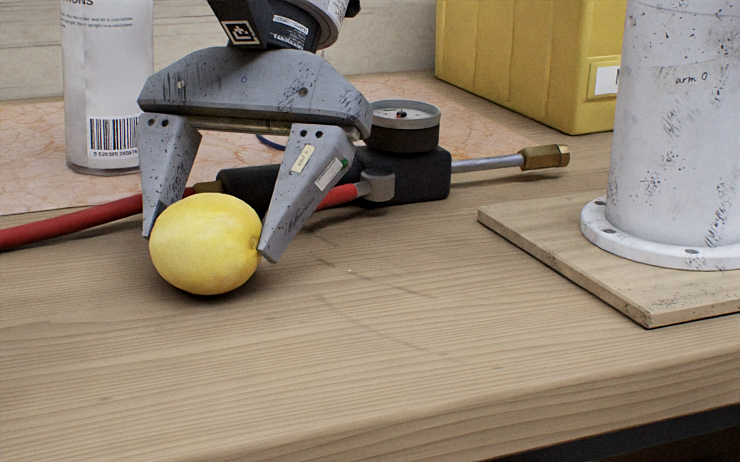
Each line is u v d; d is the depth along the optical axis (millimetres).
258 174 857
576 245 811
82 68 910
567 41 1074
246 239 711
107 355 661
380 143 885
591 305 749
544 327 717
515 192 943
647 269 777
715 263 776
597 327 720
